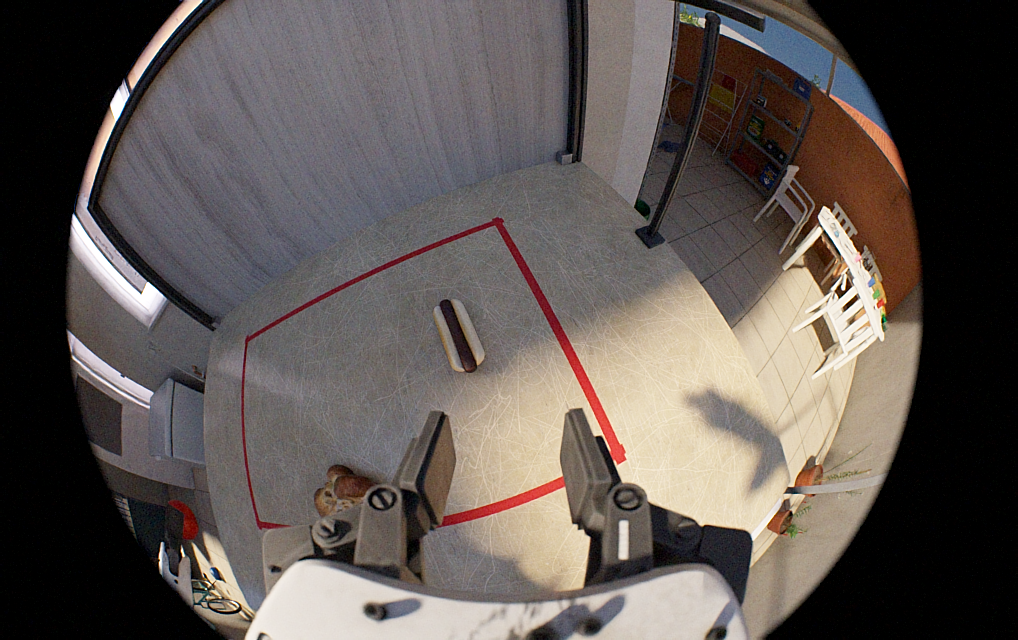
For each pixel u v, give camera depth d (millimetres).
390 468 355
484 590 224
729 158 2111
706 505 232
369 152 515
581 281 499
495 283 522
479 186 706
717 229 1609
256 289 639
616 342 425
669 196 410
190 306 470
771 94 950
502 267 541
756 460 236
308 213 559
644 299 459
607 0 313
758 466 227
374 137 489
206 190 309
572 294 487
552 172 707
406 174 612
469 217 637
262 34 135
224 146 274
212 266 465
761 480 207
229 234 445
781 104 894
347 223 649
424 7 264
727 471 252
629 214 584
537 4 304
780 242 1444
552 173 704
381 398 424
